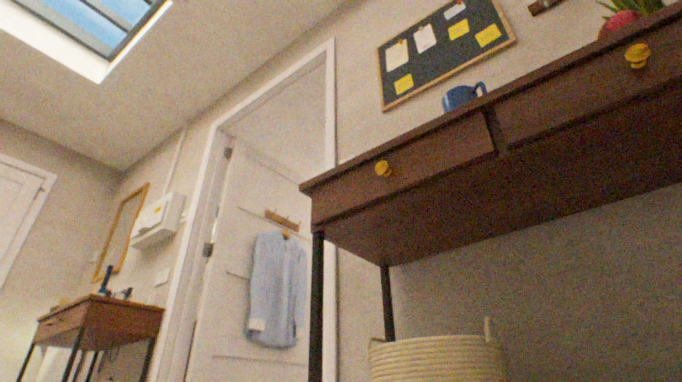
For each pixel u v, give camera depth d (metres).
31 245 2.673
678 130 0.591
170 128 2.984
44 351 2.518
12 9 2.230
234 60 2.448
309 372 0.695
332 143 1.558
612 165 0.672
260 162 2.659
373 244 0.937
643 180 0.723
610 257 0.784
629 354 0.694
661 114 0.556
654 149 0.634
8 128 2.807
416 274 1.058
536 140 0.615
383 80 1.544
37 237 2.722
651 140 0.612
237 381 1.890
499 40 1.241
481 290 0.924
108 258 2.658
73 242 2.911
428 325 0.969
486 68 1.239
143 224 2.252
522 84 0.646
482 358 0.609
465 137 0.687
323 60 2.048
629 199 0.810
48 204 2.858
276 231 2.458
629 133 0.593
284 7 2.146
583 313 0.770
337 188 0.847
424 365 0.598
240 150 2.519
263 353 2.077
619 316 0.730
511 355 0.819
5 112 2.744
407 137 0.764
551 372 0.759
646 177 0.713
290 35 2.306
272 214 2.511
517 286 0.875
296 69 2.104
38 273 2.649
